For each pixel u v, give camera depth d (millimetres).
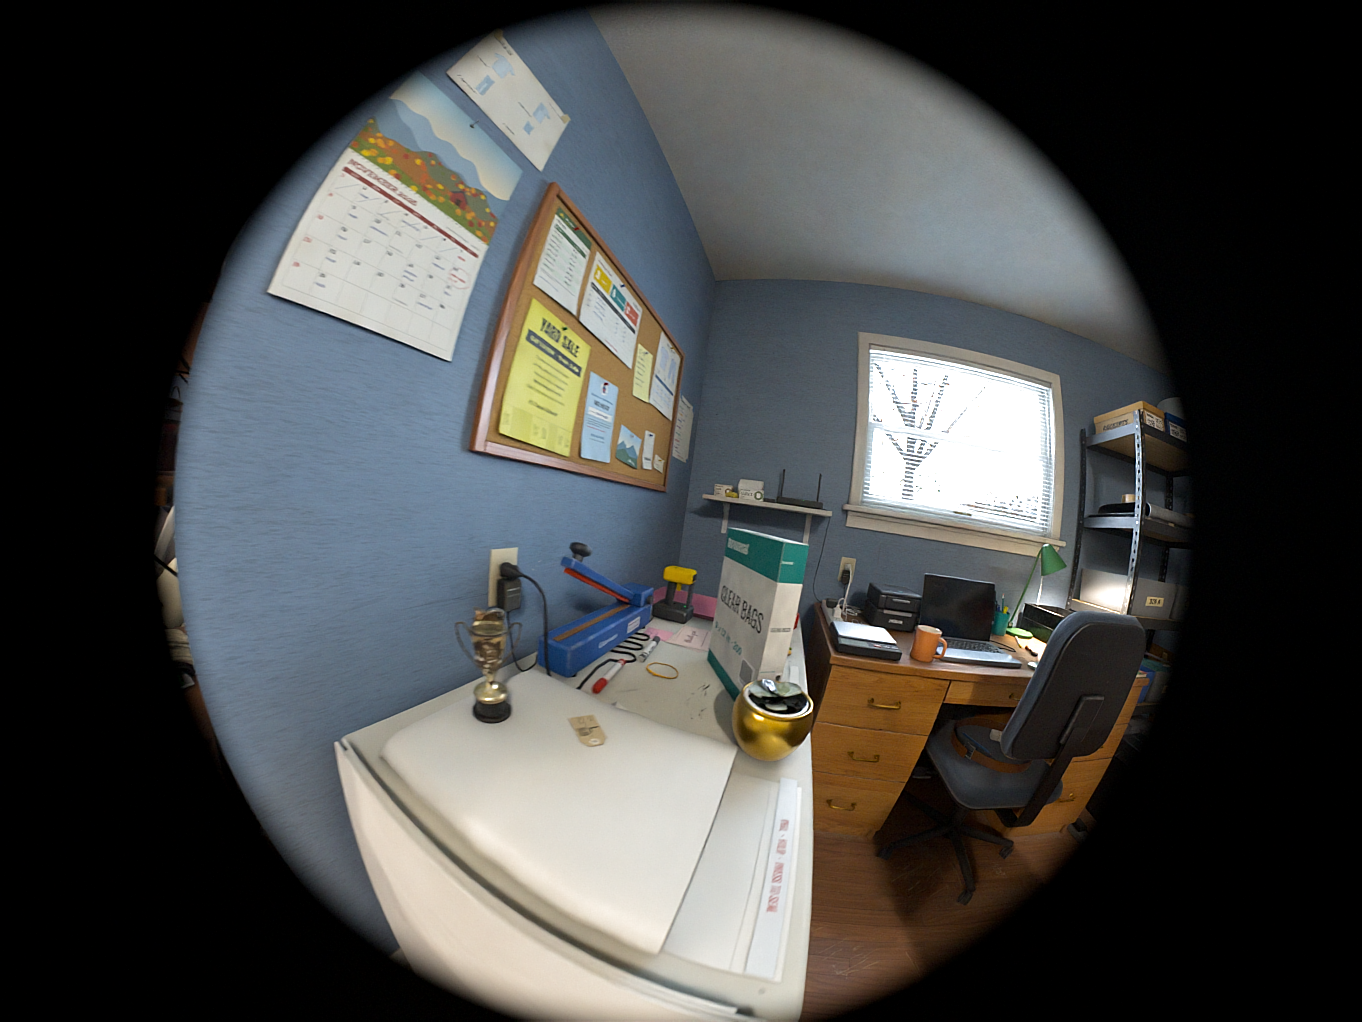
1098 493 898
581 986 102
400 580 390
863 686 800
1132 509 717
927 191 670
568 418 701
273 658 205
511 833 200
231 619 161
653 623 970
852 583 1400
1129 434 604
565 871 177
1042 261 658
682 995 93
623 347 858
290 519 234
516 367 530
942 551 1251
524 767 283
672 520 1503
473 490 508
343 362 262
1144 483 542
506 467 572
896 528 1320
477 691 345
